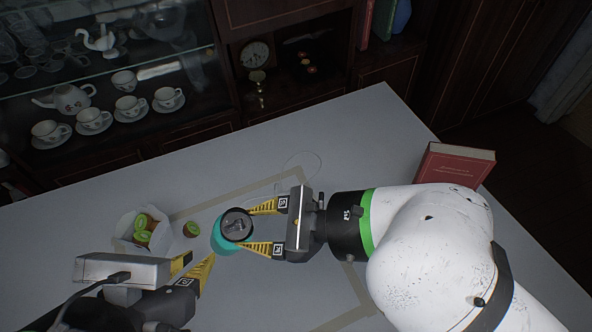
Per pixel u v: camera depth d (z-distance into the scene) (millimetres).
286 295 994
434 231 305
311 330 939
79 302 313
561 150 2292
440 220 326
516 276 1013
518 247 1064
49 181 1372
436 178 1059
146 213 1039
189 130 1477
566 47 2145
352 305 973
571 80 2174
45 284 1044
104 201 1207
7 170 1348
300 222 464
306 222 473
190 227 1086
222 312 974
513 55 1929
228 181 1239
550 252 1891
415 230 309
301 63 1758
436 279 276
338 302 978
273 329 943
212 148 1336
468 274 279
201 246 1092
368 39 1672
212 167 1279
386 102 1459
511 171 2205
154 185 1239
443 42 1703
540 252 1054
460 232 314
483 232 346
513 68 2033
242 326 950
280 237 1101
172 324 372
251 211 594
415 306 280
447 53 1704
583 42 2057
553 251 1894
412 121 1388
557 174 2183
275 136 1363
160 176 1262
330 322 949
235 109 1518
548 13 1780
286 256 516
